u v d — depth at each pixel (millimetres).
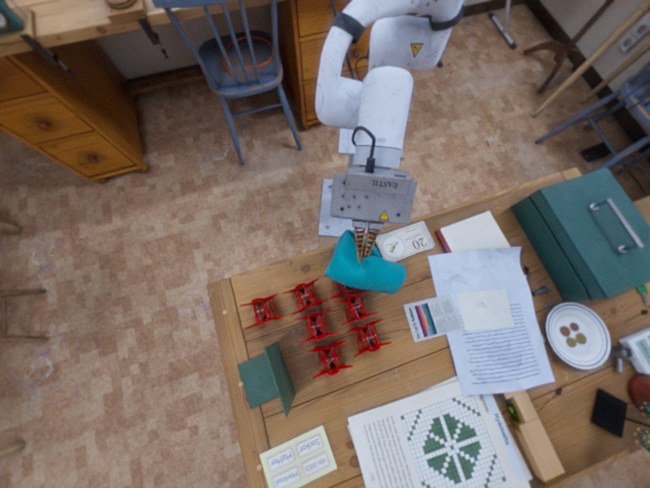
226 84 1110
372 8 325
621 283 474
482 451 466
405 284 552
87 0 792
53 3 785
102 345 1217
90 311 1259
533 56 1825
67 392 1159
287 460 454
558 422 487
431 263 565
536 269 570
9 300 1262
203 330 1249
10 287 1280
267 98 1654
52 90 942
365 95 355
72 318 1247
